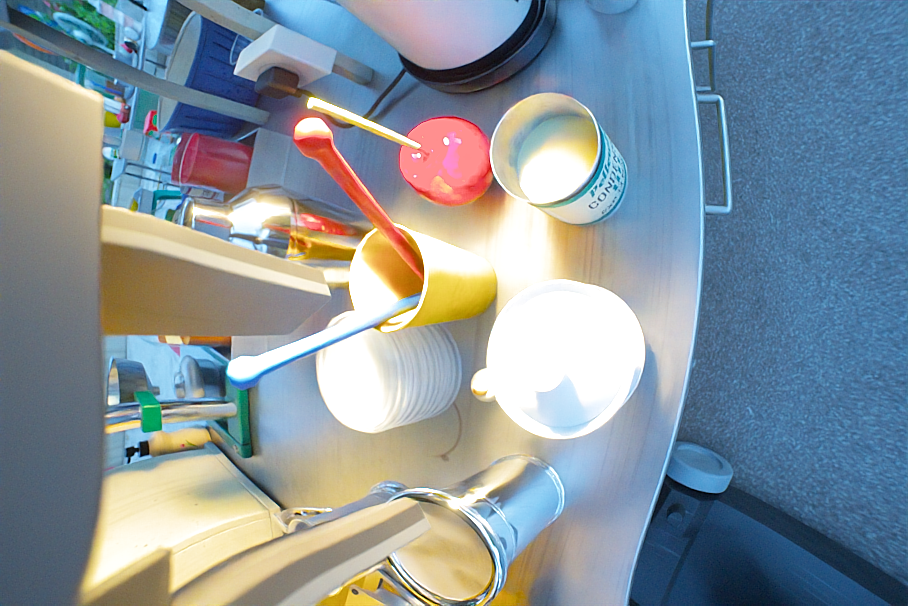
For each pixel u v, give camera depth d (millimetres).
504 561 195
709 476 720
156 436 618
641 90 287
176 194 2761
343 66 432
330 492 467
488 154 325
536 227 337
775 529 668
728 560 697
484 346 357
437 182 319
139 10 4362
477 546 207
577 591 277
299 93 395
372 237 297
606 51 304
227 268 70
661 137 278
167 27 797
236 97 620
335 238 321
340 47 523
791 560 649
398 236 273
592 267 308
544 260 331
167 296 65
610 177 255
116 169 2467
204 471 565
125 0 4267
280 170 556
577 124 273
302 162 537
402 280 341
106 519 425
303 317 101
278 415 538
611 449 284
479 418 354
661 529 764
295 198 298
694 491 750
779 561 657
